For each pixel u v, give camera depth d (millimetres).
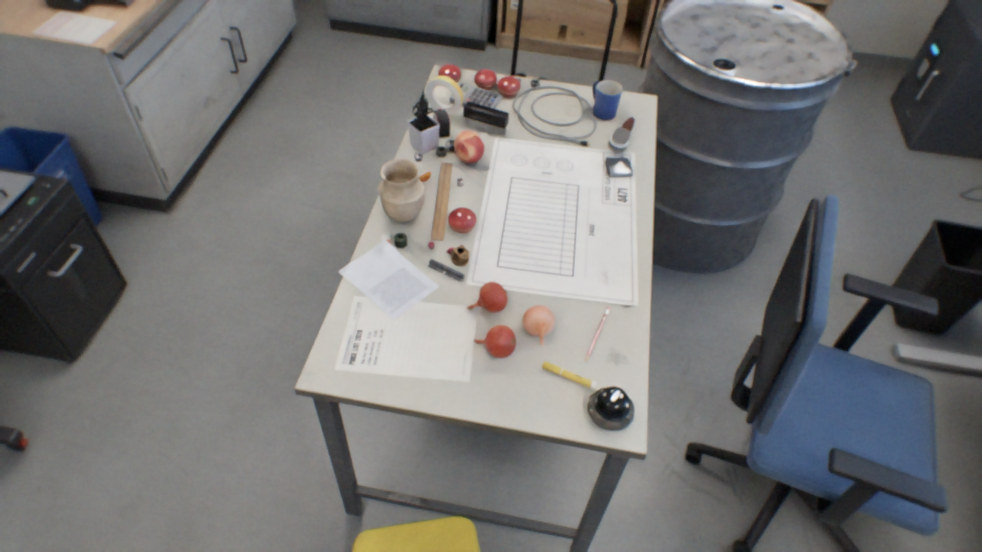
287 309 2497
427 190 1857
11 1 2389
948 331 2556
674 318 2543
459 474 2101
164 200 2780
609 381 1474
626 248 1738
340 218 2822
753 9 2397
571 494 2073
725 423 2258
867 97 3567
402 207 1680
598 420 1386
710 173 2329
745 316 2563
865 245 2841
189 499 2018
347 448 1725
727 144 2229
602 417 1383
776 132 2189
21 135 2505
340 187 2948
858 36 3668
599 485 1554
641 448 1372
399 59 3636
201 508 2001
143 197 2757
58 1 2343
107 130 2502
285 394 2262
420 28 3640
